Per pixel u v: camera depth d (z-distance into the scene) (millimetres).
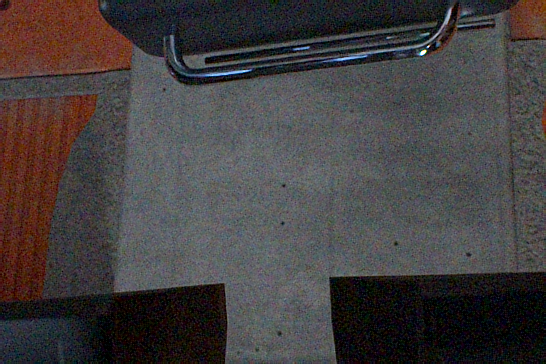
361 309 146
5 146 722
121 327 114
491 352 103
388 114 620
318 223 612
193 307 152
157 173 654
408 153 609
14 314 109
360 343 150
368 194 608
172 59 530
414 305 113
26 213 700
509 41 631
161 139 661
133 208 652
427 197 597
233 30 525
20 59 740
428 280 111
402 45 475
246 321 606
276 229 618
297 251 610
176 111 664
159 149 659
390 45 478
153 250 638
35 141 716
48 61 732
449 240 585
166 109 667
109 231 672
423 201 597
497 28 617
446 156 601
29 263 688
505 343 105
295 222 616
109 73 712
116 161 687
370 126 621
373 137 618
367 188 609
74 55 727
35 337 108
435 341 107
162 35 535
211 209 635
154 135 664
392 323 126
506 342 106
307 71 496
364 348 147
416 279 113
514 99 618
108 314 108
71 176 697
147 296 126
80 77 719
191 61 672
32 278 684
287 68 498
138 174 658
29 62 737
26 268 687
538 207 595
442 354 103
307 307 598
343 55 486
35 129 719
